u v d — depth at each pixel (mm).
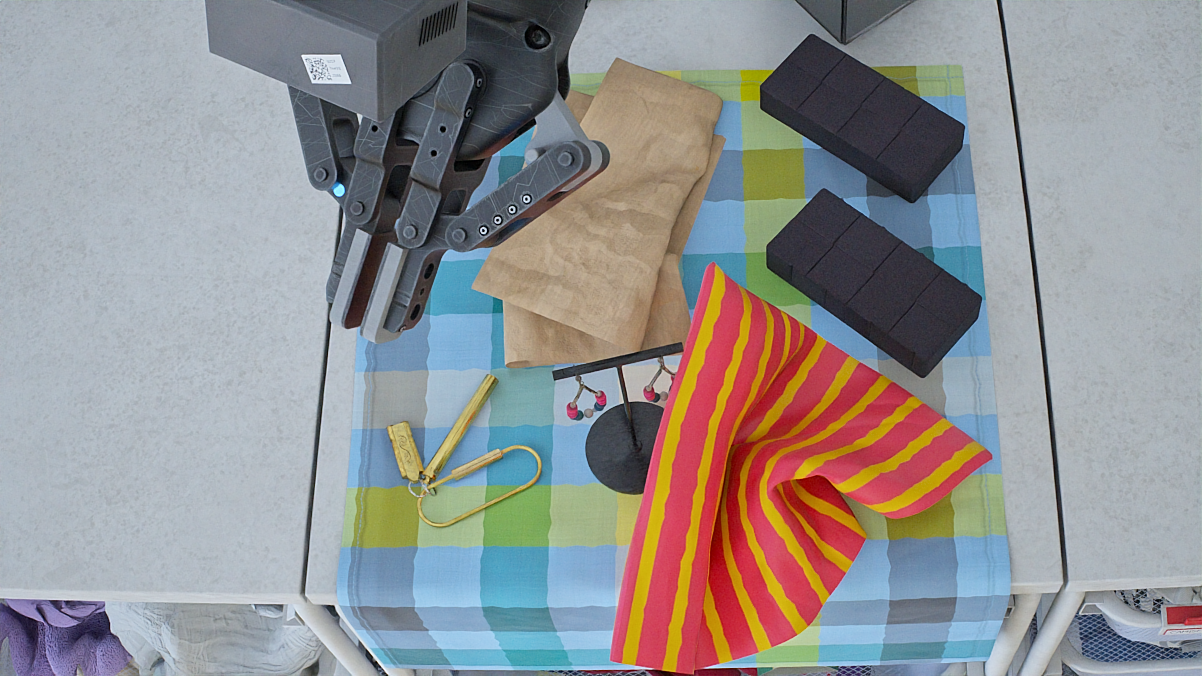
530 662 1028
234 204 1075
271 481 980
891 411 942
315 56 475
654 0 1116
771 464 889
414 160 570
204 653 1211
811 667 1195
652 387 903
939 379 965
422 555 945
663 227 992
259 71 492
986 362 967
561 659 1020
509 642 988
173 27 1151
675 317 990
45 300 1057
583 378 989
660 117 1035
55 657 1266
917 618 935
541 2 543
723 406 890
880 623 943
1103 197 1010
